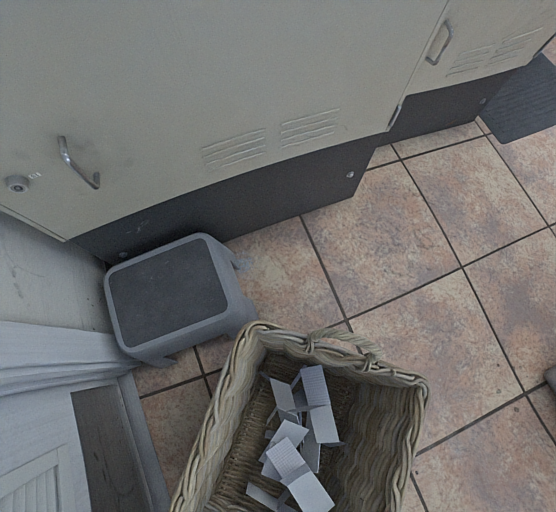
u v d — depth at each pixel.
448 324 0.864
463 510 0.711
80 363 0.543
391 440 0.519
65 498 0.474
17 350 0.390
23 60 0.265
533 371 0.820
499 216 0.979
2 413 0.427
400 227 0.957
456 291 0.895
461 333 0.856
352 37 0.380
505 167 1.045
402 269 0.914
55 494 0.471
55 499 0.469
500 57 0.769
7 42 0.251
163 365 0.788
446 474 0.736
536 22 0.702
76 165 0.365
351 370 0.607
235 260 0.888
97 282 0.739
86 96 0.318
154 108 0.376
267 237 0.939
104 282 0.666
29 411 0.469
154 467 0.731
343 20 0.351
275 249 0.928
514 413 0.784
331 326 0.863
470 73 0.788
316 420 0.664
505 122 1.107
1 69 0.266
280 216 0.912
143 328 0.635
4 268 0.436
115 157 0.426
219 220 0.785
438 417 0.783
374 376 0.571
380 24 0.374
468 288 0.898
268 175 0.674
